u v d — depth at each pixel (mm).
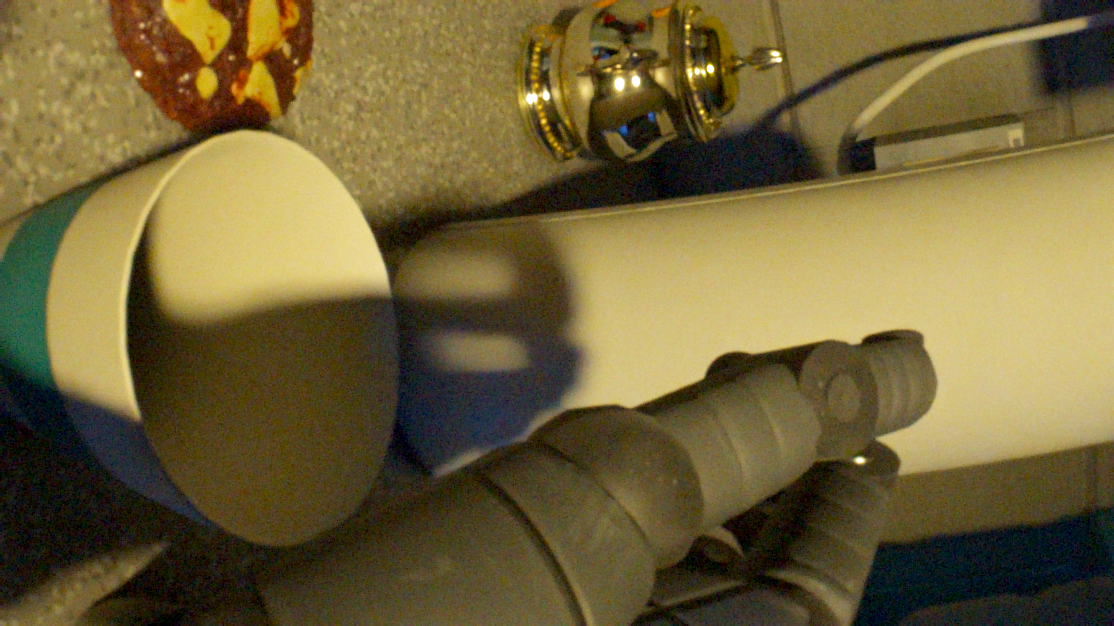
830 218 293
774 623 78
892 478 124
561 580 68
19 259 127
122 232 114
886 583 658
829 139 651
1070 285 250
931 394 125
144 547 169
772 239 292
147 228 175
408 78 363
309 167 163
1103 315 245
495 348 294
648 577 77
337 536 67
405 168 348
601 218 333
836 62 647
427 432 298
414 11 377
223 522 123
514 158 448
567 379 284
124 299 106
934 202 285
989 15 622
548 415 285
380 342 175
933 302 261
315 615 56
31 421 125
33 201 168
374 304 177
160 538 175
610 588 71
